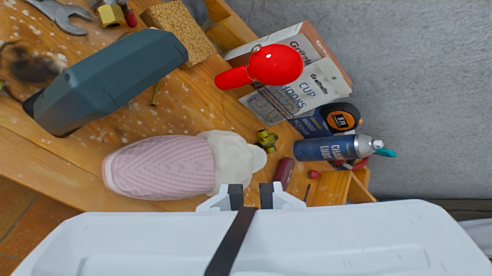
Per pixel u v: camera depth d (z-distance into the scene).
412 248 0.109
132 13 0.329
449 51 0.461
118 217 0.141
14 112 0.240
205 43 0.397
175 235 0.126
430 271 0.093
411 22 0.438
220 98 0.446
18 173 0.237
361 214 0.133
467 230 0.791
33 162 0.248
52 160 0.261
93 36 0.305
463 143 0.670
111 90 0.162
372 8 0.438
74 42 0.288
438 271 0.092
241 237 0.112
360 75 0.588
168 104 0.374
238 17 0.510
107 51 0.168
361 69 0.572
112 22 0.298
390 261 0.103
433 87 0.549
